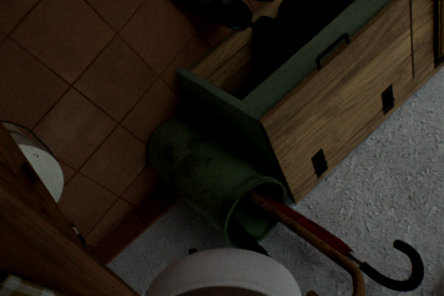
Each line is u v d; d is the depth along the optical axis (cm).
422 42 138.8
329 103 125.1
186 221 152.2
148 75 140.5
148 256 148.6
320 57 115.2
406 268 116.1
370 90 134.2
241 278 18.1
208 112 147.8
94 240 156.9
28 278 38.0
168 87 147.2
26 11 112.9
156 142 146.9
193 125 148.9
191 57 147.2
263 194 132.3
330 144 134.5
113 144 143.9
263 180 120.0
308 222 121.3
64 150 134.8
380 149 142.3
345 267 92.7
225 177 123.8
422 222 122.4
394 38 129.4
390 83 138.8
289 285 19.1
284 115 115.8
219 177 124.7
